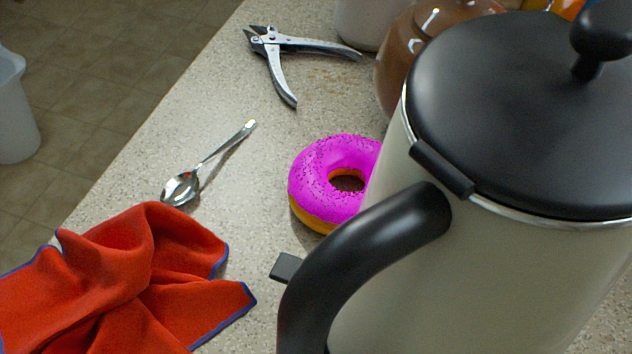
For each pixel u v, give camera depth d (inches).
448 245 8.18
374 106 20.22
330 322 8.01
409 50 16.08
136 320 15.64
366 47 21.32
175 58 77.87
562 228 7.11
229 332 15.88
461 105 7.54
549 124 7.24
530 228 7.27
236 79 21.11
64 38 80.98
